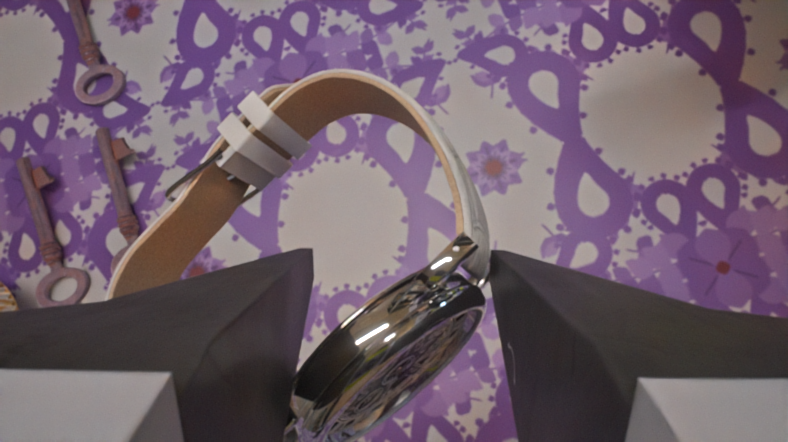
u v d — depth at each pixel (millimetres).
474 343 247
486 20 275
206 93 289
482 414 241
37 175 283
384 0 285
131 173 287
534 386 67
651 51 260
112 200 286
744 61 253
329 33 286
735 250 239
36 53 310
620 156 253
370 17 284
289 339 80
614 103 258
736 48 255
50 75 305
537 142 260
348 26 285
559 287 69
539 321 65
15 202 294
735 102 251
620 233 247
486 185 260
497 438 239
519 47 270
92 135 295
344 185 269
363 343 77
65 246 285
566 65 265
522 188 257
